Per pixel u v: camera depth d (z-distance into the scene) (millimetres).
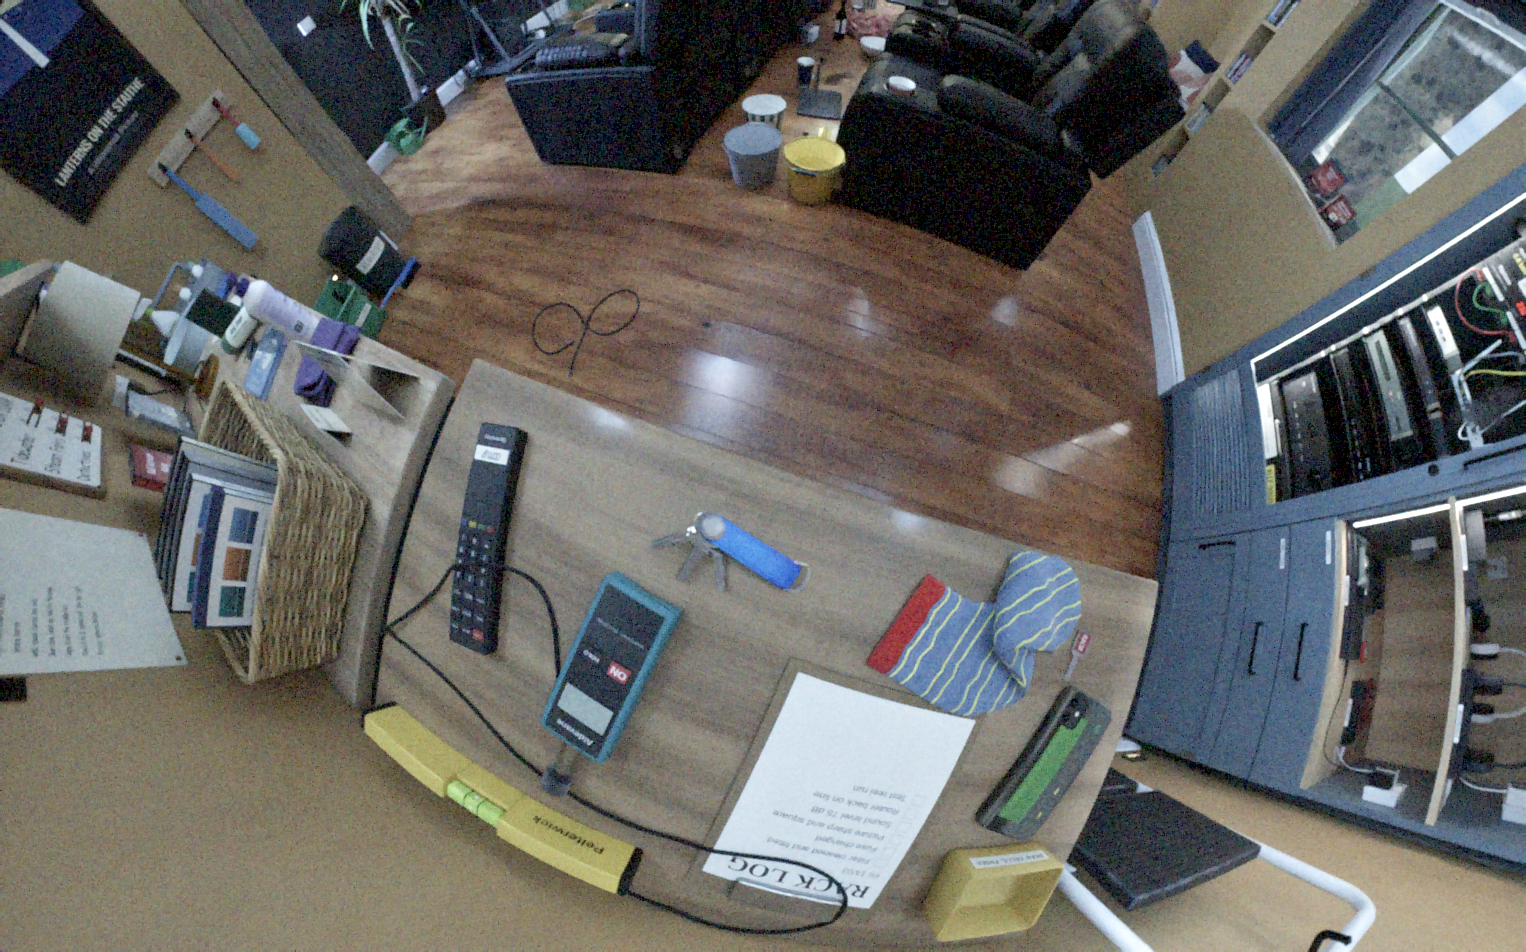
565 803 234
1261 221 761
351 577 268
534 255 1382
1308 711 318
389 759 205
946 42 1171
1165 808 295
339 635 241
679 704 273
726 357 1281
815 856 230
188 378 249
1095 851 238
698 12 923
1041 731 264
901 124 1048
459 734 240
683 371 1263
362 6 703
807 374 1277
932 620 293
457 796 185
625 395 1233
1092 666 287
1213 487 933
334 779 133
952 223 1364
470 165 1576
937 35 1191
